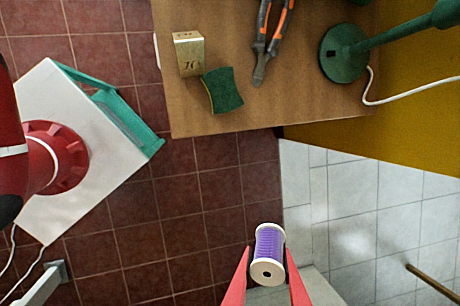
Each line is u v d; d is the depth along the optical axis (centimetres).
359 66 50.9
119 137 62.2
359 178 150.2
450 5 28.7
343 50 48.5
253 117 49.7
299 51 49.3
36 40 100.8
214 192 130.7
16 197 31.1
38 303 101.0
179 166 123.9
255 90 48.8
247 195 135.3
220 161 128.2
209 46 45.3
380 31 57.5
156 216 126.0
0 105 28.6
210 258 137.4
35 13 99.1
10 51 99.7
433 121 48.2
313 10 48.4
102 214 119.7
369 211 156.9
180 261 133.6
